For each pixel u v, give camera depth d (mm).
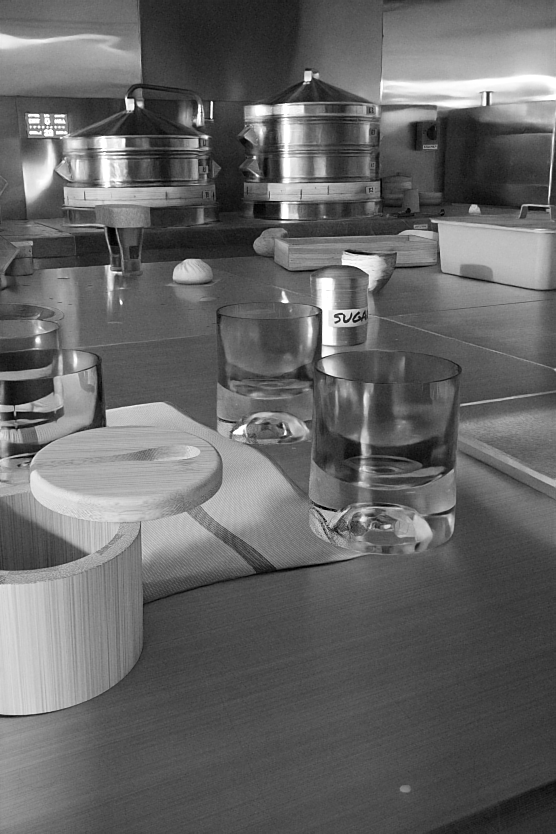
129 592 349
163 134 2716
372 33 3807
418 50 3928
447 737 318
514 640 382
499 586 430
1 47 3171
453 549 471
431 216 3130
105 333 1076
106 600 335
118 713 334
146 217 1528
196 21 3457
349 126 2988
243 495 547
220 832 275
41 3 3192
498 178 3782
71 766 306
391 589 428
